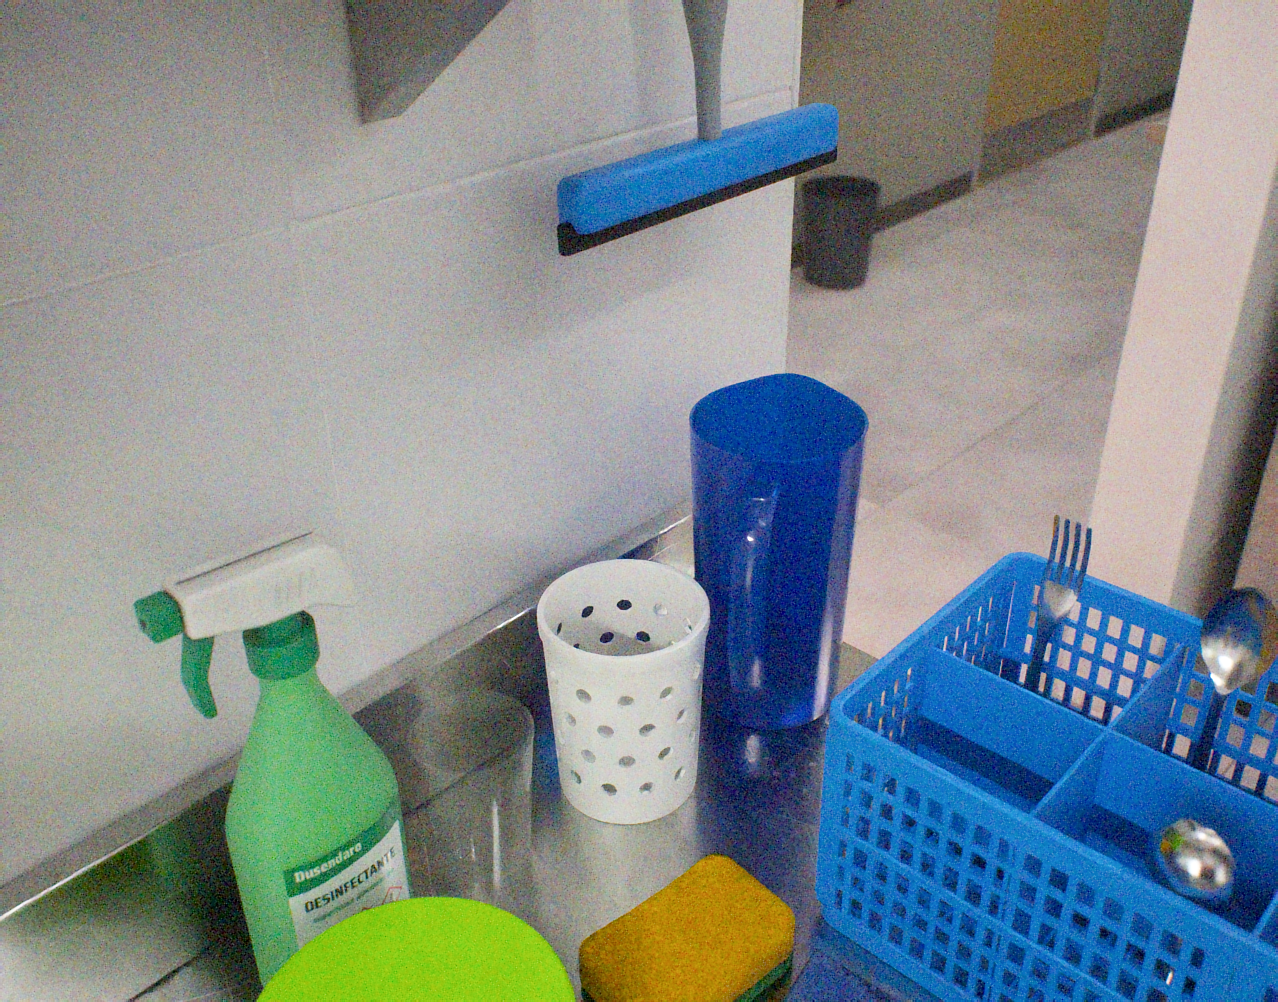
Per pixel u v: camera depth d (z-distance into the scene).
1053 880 0.672
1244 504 2.172
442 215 0.679
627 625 0.817
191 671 0.557
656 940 0.663
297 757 0.600
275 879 0.614
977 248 4.292
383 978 0.583
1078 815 0.666
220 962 0.697
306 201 0.615
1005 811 0.585
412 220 0.666
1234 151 1.701
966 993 0.657
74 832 0.641
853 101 4.086
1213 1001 0.549
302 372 0.647
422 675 0.757
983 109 4.703
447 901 0.621
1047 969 0.685
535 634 0.824
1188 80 1.708
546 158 0.722
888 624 2.434
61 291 0.544
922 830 0.632
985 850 0.609
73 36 0.512
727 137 0.739
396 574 0.745
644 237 0.806
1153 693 0.701
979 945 0.636
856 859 0.740
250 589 0.554
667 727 0.748
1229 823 0.629
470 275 0.708
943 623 0.720
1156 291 1.847
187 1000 0.677
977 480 2.917
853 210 3.822
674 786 0.780
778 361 0.968
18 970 0.618
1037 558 0.768
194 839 0.670
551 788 0.810
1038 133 5.103
